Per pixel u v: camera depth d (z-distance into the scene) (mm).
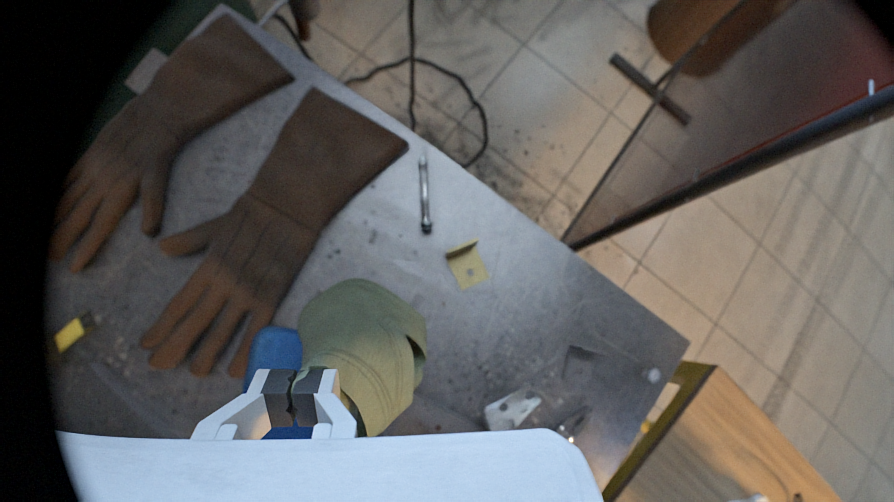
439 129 1345
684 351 582
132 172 410
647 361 569
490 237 521
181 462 103
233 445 113
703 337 1564
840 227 1740
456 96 1358
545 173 1426
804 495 662
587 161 1461
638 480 588
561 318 541
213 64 423
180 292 420
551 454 128
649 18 1506
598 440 552
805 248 1686
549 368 537
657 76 1530
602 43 1480
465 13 1365
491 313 521
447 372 508
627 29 1504
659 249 1523
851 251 1755
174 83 411
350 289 311
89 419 411
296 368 462
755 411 635
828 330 1715
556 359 540
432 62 1327
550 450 130
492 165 1384
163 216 435
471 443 128
